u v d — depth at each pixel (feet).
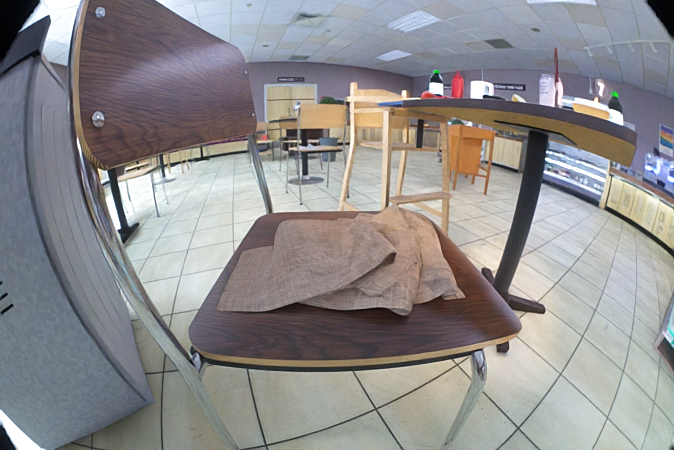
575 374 1.605
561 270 3.565
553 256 4.075
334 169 11.583
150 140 0.537
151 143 0.544
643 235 5.714
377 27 12.110
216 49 0.937
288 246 1.016
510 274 2.525
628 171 6.684
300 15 10.247
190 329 0.723
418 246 1.171
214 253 4.132
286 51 17.153
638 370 1.086
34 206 0.511
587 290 2.902
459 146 7.836
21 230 0.424
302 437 1.506
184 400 1.620
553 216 6.641
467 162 9.461
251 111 1.443
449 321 0.798
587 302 2.628
